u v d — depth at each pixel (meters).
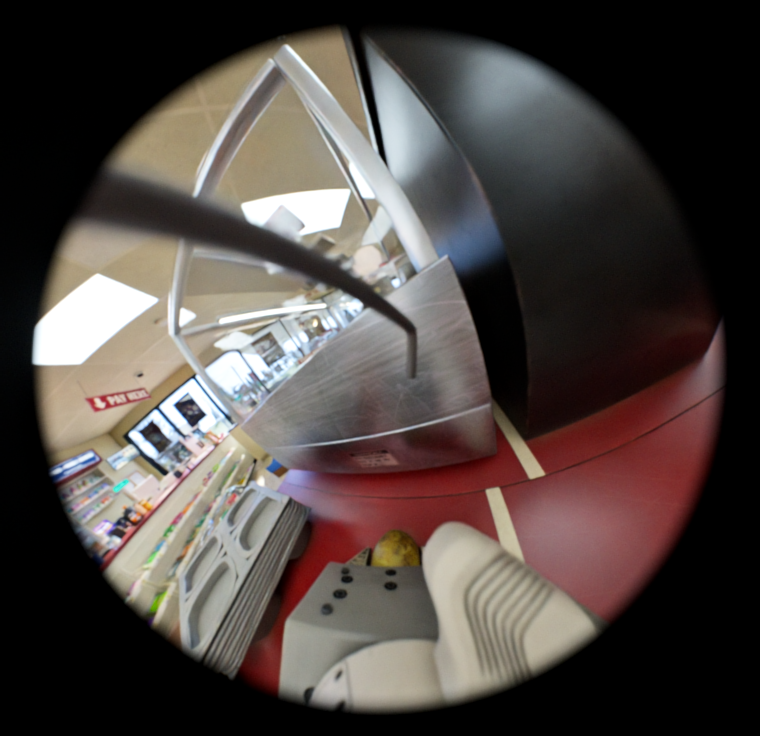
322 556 0.136
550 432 0.134
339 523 0.179
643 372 0.066
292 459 0.274
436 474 0.189
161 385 1.564
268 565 0.095
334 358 0.120
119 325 0.506
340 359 0.119
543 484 0.100
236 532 0.130
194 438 1.687
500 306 0.114
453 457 0.156
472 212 0.078
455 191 0.077
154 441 1.456
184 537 0.569
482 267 0.110
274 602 0.076
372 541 0.139
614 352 0.073
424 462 0.171
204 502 0.987
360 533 0.155
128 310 0.519
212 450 1.580
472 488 0.145
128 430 1.135
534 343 0.096
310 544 0.157
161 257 0.513
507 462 0.145
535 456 0.128
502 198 0.057
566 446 0.110
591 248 0.050
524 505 0.097
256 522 0.151
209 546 0.117
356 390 0.132
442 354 0.100
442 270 0.075
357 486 0.234
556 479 0.095
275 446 0.261
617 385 0.084
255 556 0.093
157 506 0.537
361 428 0.158
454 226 0.111
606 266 0.050
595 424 0.100
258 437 0.266
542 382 0.109
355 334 0.106
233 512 0.180
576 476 0.083
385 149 0.107
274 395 0.167
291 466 0.306
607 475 0.063
